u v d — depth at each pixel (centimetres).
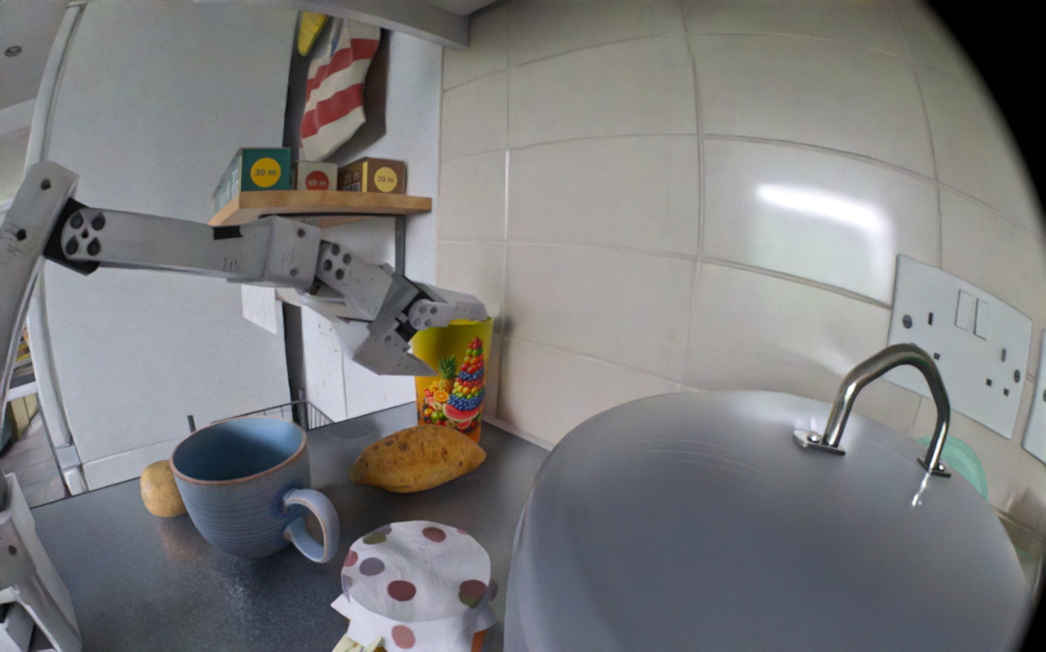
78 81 32.2
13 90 53.3
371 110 52.5
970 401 8.3
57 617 9.6
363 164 45.5
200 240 13.8
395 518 29.3
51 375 50.8
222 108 57.9
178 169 57.5
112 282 55.9
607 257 31.0
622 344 32.0
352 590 13.0
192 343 71.9
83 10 22.8
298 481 22.8
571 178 31.3
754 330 22.8
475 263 43.0
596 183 29.6
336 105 48.4
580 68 26.3
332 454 38.1
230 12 46.8
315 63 54.6
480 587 13.6
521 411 42.8
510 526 28.7
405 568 14.2
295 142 77.8
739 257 22.3
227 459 26.6
